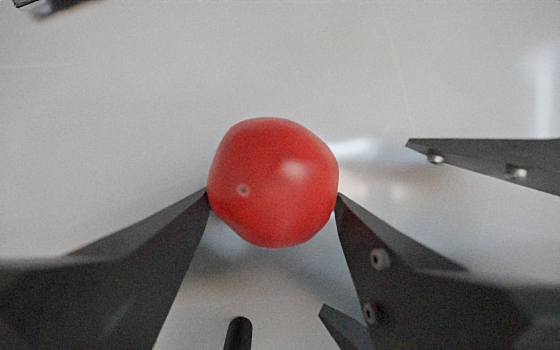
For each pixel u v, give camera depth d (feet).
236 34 0.467
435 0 0.498
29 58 0.439
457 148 0.268
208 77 0.464
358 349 0.286
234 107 0.468
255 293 0.475
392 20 0.491
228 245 0.470
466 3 0.503
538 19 0.516
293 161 0.262
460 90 0.504
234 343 0.399
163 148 0.459
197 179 0.464
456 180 0.505
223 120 0.467
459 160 0.288
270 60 0.473
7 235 0.439
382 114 0.491
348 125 0.486
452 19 0.501
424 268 0.195
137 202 0.456
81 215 0.449
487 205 0.511
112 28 0.450
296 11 0.476
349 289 0.490
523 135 0.516
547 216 0.522
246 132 0.278
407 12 0.493
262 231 0.273
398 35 0.492
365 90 0.488
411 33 0.494
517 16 0.512
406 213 0.497
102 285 0.169
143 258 0.211
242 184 0.265
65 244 0.447
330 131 0.483
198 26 0.462
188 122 0.462
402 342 0.207
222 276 0.470
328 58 0.482
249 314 0.475
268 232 0.273
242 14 0.468
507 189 0.514
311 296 0.484
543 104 0.519
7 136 0.438
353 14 0.485
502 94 0.511
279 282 0.479
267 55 0.472
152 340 0.241
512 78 0.513
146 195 0.457
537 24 0.516
